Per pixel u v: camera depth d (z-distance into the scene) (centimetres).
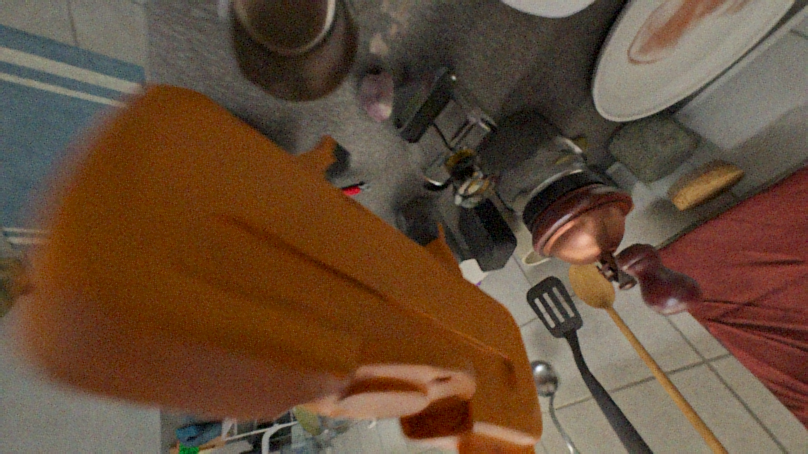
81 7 82.2
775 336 31.6
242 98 25.7
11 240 129.9
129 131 6.3
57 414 130.3
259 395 7.2
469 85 30.8
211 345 5.2
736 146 39.2
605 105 36.7
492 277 68.9
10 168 107.9
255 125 27.9
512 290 64.4
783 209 31.2
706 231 35.6
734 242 34.2
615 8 28.8
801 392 29.6
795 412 29.9
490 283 69.2
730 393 38.1
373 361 8.1
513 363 15.1
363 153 33.9
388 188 39.4
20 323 6.1
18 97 93.1
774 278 32.4
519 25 27.4
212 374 6.2
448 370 8.7
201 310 5.1
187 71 23.0
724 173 34.7
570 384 53.3
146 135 6.5
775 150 36.7
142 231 5.2
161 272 5.0
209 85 24.2
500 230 41.3
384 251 11.6
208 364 5.8
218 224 7.4
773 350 31.3
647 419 44.4
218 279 6.1
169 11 20.2
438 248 18.3
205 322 5.1
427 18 24.8
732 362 38.1
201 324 5.0
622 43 31.4
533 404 14.3
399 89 29.1
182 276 5.2
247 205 8.0
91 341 5.1
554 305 56.7
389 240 12.3
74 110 99.4
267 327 5.7
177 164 6.9
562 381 54.4
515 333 17.1
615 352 48.1
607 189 27.4
